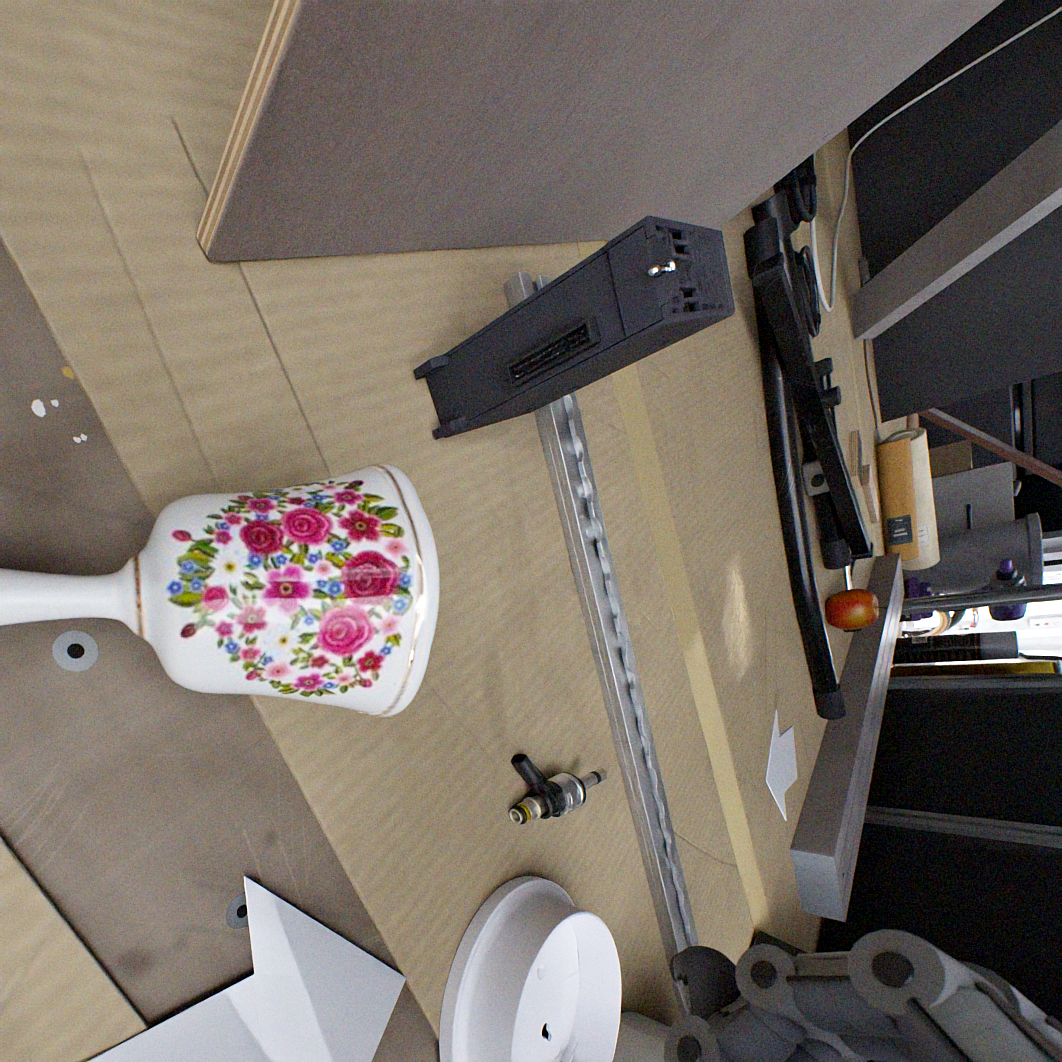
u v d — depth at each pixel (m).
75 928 0.146
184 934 0.165
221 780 0.175
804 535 0.650
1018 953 0.610
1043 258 1.145
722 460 0.523
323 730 0.199
